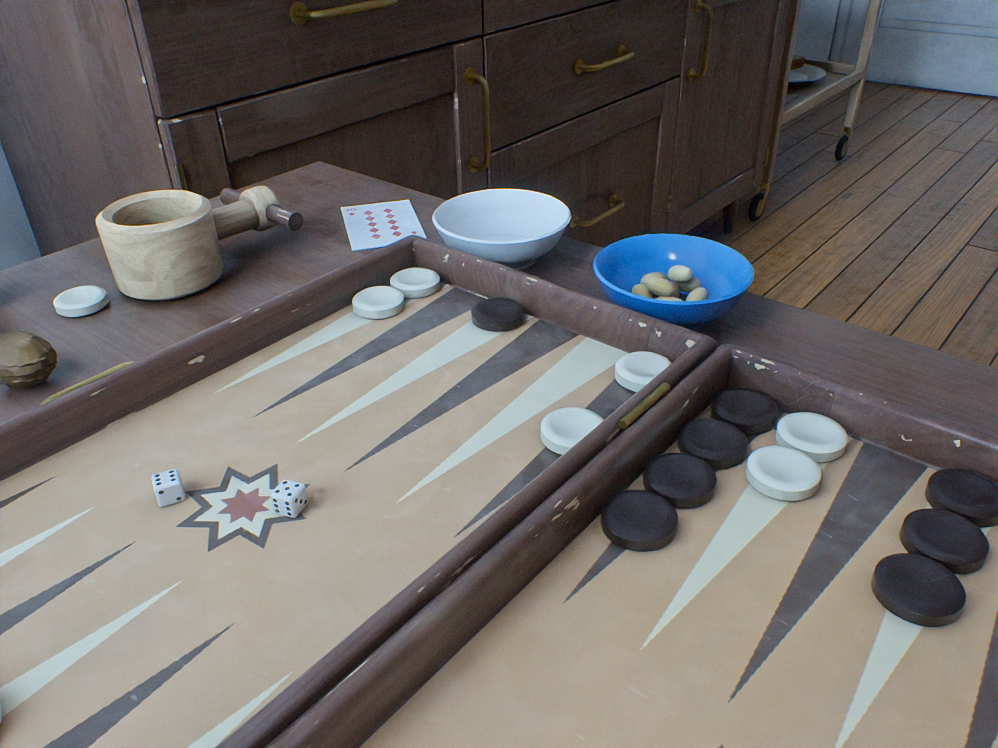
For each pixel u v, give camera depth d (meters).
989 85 3.270
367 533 0.361
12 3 0.939
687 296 0.523
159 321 0.539
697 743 0.276
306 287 0.507
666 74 1.588
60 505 0.379
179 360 0.450
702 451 0.391
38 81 0.985
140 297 0.555
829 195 2.457
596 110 1.449
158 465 0.402
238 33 0.872
